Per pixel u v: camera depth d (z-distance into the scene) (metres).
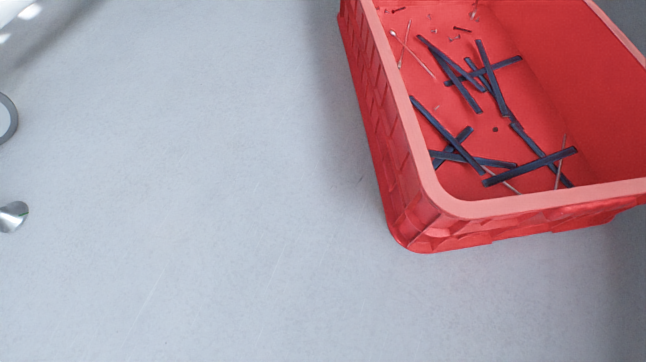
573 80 0.480
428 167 0.294
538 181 0.457
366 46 0.486
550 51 0.519
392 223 0.432
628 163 0.401
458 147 0.468
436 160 0.464
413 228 0.386
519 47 0.598
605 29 0.408
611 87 0.413
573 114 0.489
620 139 0.410
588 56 0.444
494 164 0.462
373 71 0.468
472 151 0.484
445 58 0.570
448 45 0.606
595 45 0.429
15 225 0.435
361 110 0.528
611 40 0.402
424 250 0.413
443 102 0.533
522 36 0.584
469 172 0.466
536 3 0.532
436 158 0.466
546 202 0.274
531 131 0.502
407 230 0.406
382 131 0.463
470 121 0.513
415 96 0.540
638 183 0.281
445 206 0.275
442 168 0.471
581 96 0.468
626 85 0.390
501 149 0.485
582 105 0.469
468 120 0.514
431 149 0.487
